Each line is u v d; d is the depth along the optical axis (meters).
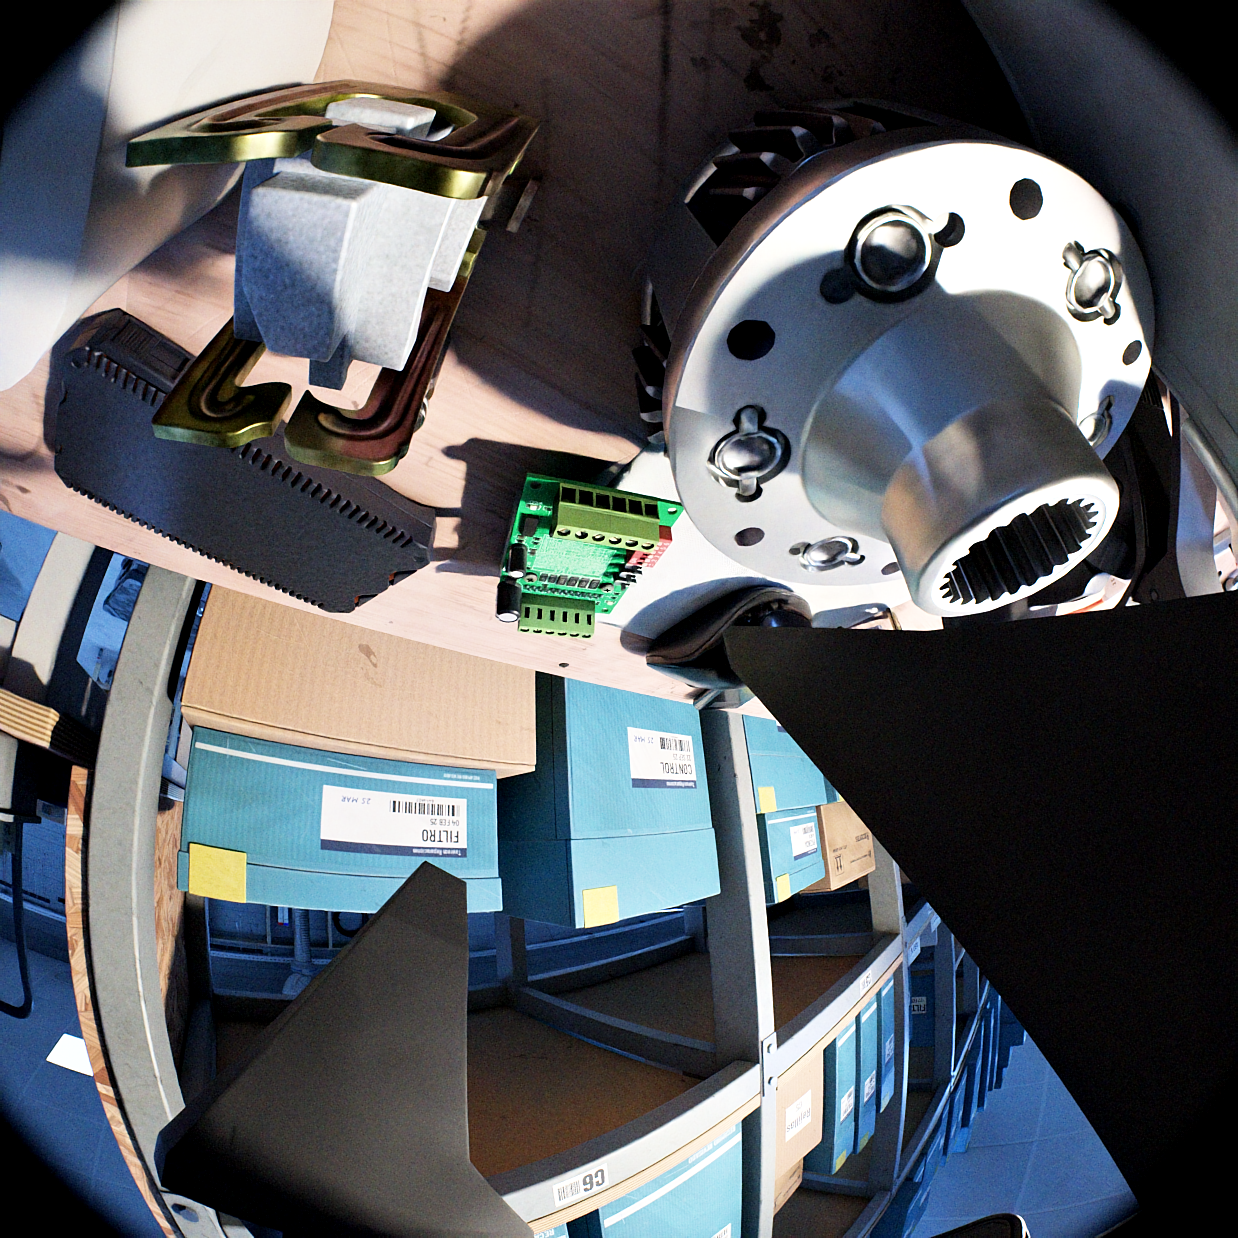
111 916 0.105
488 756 0.306
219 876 0.178
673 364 0.069
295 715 0.228
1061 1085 0.820
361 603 0.180
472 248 0.066
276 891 0.196
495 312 0.097
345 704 0.252
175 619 0.186
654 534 0.137
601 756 0.385
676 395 0.070
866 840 0.707
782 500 0.094
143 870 0.138
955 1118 0.597
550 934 5.728
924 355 0.055
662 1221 0.179
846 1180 0.431
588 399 0.124
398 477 0.144
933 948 0.842
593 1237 0.151
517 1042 0.481
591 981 0.759
